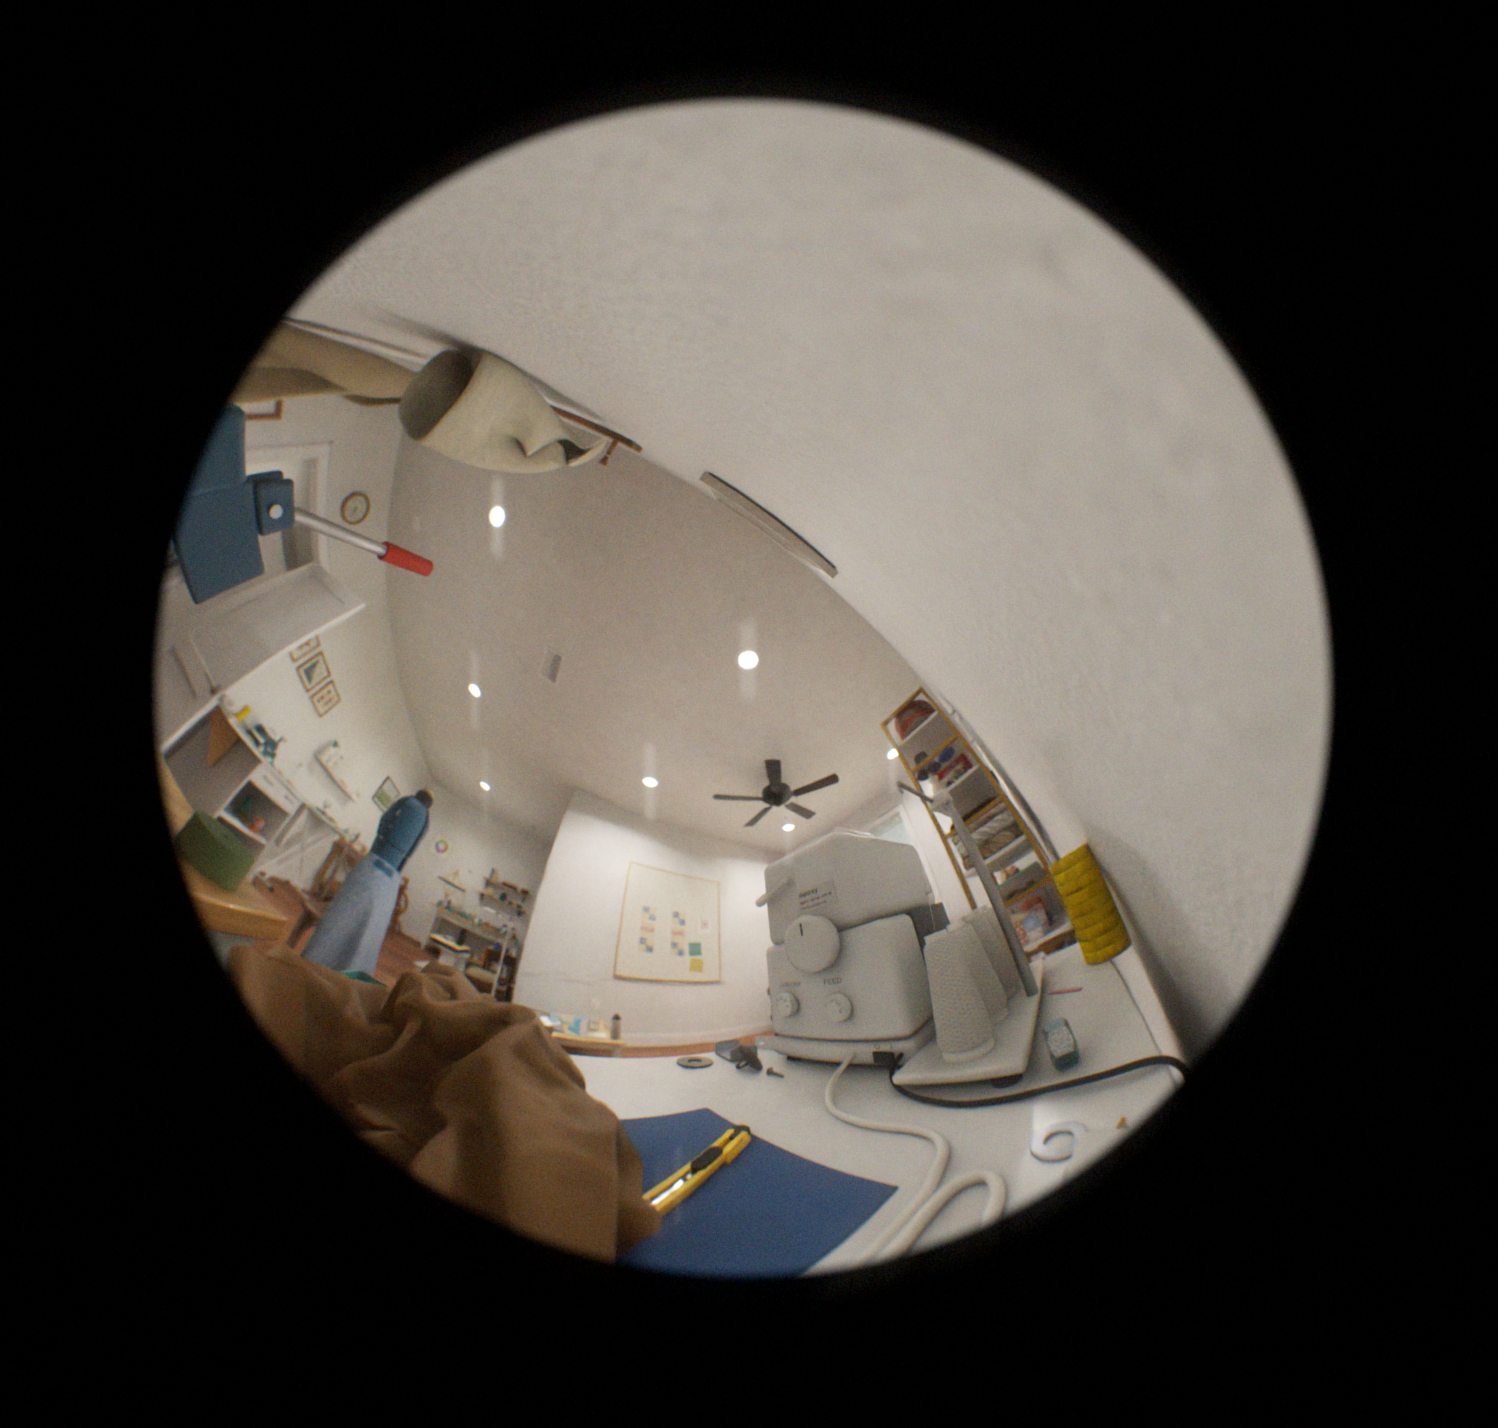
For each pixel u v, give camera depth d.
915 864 0.348
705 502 1.380
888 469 0.073
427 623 1.521
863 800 3.295
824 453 0.095
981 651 0.157
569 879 2.065
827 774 2.867
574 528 1.373
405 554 0.172
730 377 0.068
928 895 0.301
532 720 2.246
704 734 2.413
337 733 0.900
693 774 2.736
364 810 1.284
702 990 1.835
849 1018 0.136
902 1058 0.076
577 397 0.213
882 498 0.099
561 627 1.752
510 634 1.727
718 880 3.122
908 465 0.062
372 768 1.469
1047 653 0.071
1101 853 0.094
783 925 0.276
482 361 0.080
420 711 2.101
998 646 0.120
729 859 3.483
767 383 0.062
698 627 1.844
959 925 0.157
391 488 0.754
